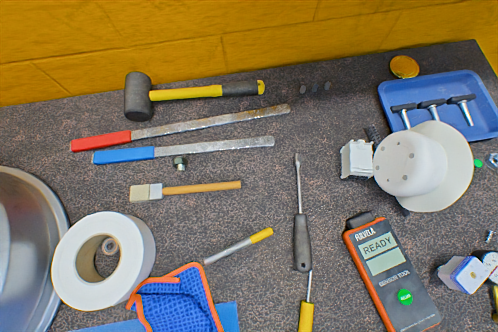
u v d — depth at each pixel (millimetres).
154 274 445
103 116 555
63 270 399
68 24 426
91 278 415
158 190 480
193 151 515
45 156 524
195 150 515
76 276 396
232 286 437
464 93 560
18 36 432
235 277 442
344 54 622
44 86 556
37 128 547
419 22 559
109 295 386
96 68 531
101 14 419
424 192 381
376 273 413
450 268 395
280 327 416
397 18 537
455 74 546
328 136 532
